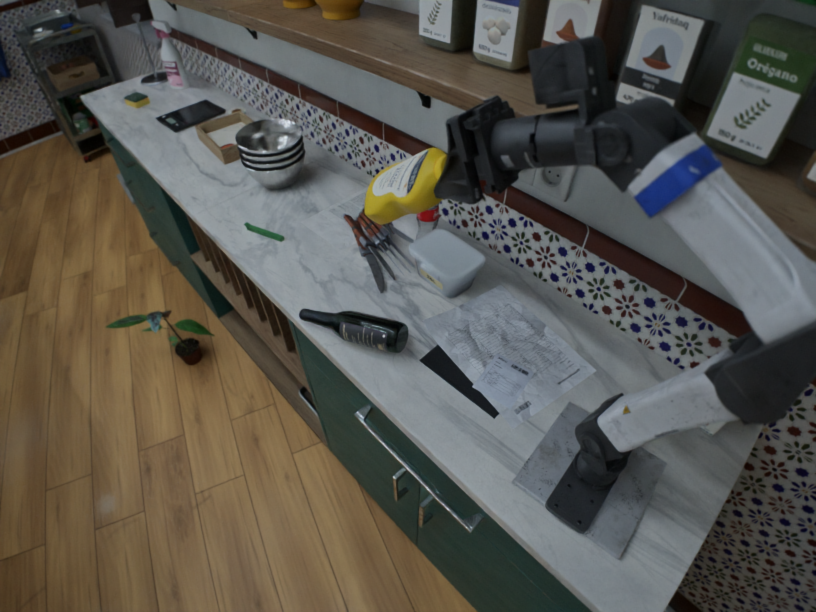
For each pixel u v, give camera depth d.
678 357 0.834
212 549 1.415
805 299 0.310
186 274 2.050
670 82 0.480
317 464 1.630
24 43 2.588
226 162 1.345
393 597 1.333
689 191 0.352
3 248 2.487
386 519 1.498
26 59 3.003
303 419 1.637
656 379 0.822
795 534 0.810
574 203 0.845
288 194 1.231
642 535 0.631
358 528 1.476
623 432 0.548
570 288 0.956
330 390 1.100
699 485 0.681
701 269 0.719
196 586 1.335
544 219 0.902
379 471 1.167
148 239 2.525
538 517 0.653
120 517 1.471
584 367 0.840
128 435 1.687
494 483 0.690
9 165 3.205
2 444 1.633
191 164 1.353
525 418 0.767
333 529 1.473
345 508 1.522
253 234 1.109
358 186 1.258
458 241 0.967
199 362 1.935
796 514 0.787
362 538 1.454
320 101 1.279
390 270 0.987
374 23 0.824
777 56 0.388
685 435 0.742
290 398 1.685
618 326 0.909
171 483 1.564
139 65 2.531
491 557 0.857
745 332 0.697
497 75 0.631
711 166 0.352
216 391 1.836
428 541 1.185
